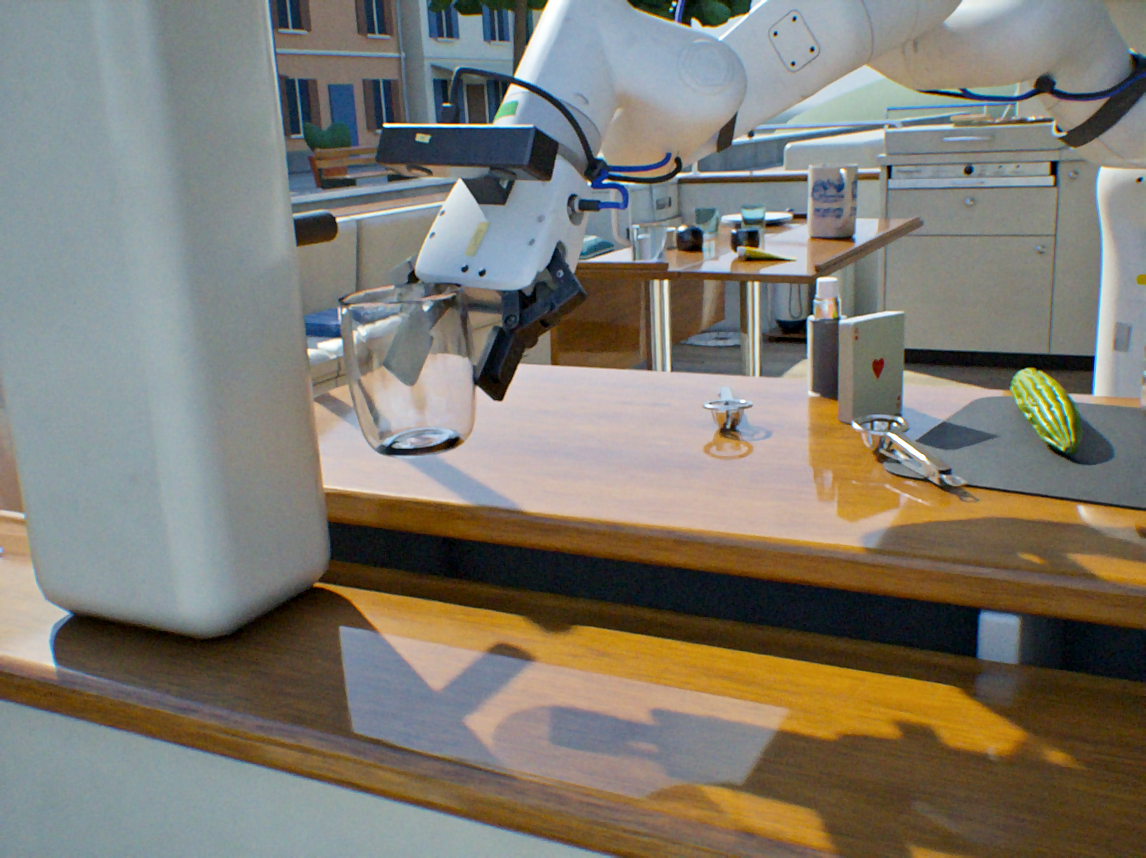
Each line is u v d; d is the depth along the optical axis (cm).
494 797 60.4
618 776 59.8
